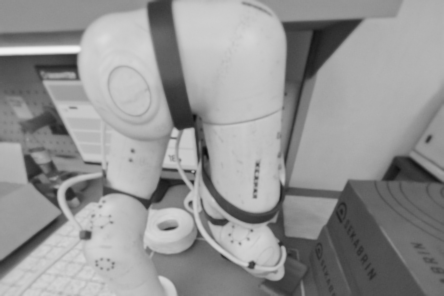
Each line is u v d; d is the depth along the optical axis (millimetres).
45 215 655
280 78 155
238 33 128
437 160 595
